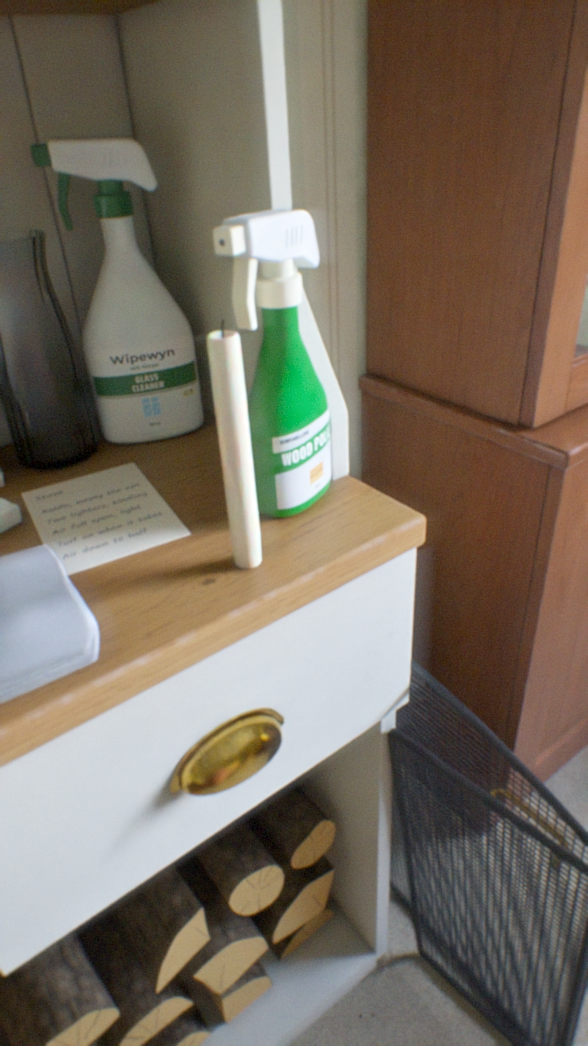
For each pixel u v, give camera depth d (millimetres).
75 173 564
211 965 782
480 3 652
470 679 1034
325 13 750
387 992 983
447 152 741
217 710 493
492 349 789
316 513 552
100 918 852
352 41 783
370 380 959
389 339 921
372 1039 936
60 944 741
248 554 486
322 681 558
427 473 943
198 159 582
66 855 460
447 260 794
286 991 903
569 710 1090
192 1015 859
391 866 1141
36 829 434
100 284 614
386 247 864
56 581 481
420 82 737
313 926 952
